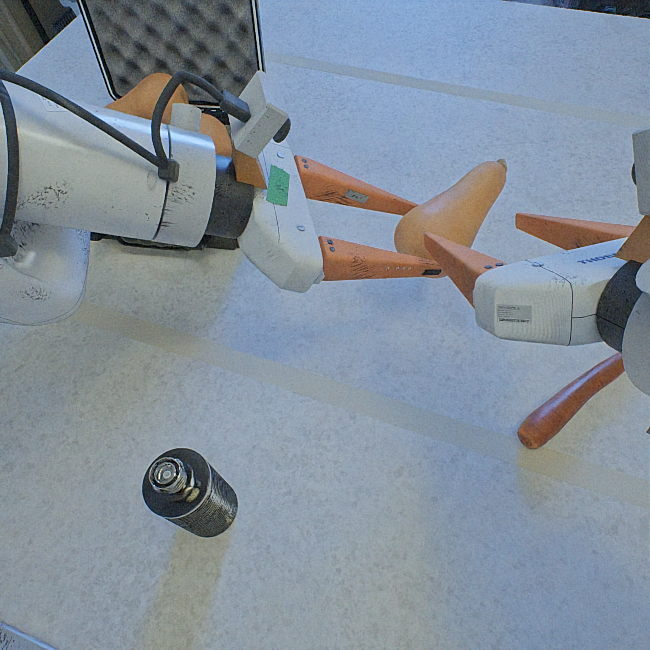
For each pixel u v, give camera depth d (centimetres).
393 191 65.1
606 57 77.8
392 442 47.9
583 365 51.1
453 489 45.4
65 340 55.5
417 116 72.6
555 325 24.8
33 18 198.3
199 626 40.8
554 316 24.7
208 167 30.5
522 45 80.5
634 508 43.9
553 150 67.7
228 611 41.2
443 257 35.0
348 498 45.4
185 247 54.9
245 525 44.6
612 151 67.0
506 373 51.1
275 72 79.8
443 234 41.3
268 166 36.1
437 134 70.4
